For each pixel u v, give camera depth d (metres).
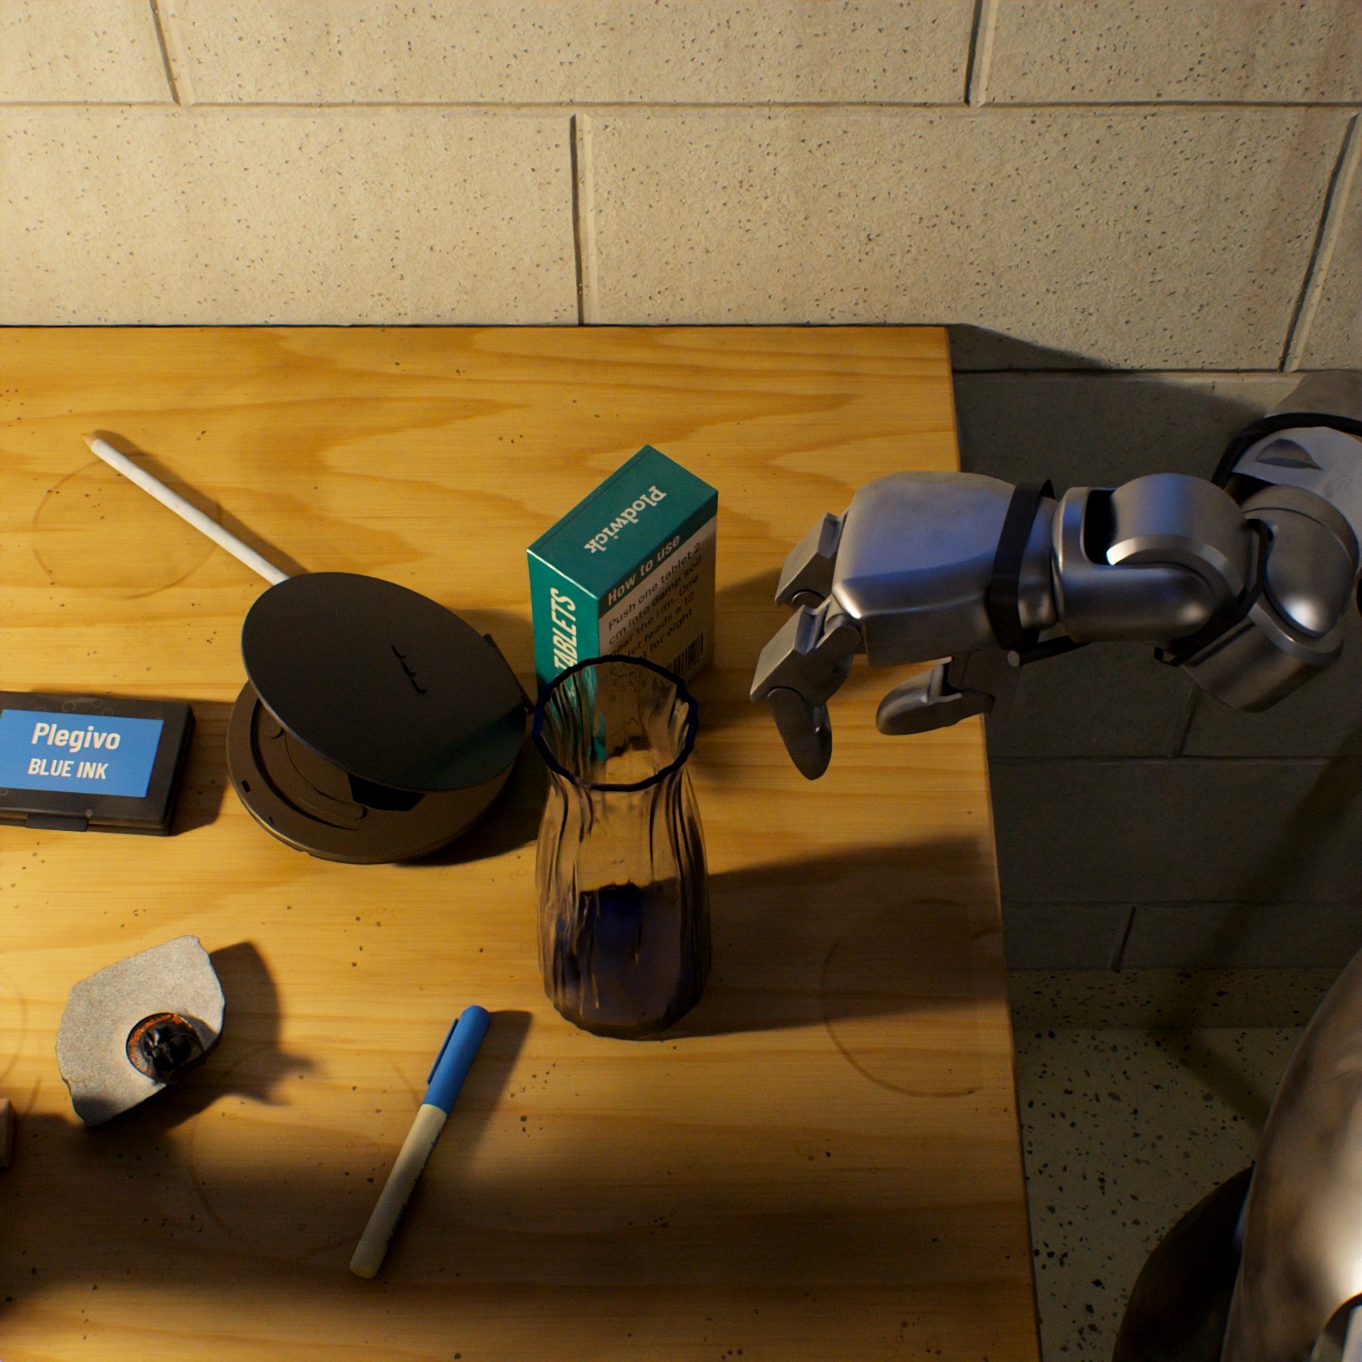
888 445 1.383
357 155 1.334
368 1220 1.118
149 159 1.335
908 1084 1.159
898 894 1.218
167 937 1.200
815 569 1.030
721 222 1.377
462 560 1.333
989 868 1.227
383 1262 1.107
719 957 1.197
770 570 1.332
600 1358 1.083
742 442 1.383
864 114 1.315
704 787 1.252
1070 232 1.386
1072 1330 1.985
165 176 1.345
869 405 1.399
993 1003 1.184
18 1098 1.150
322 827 1.210
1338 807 1.866
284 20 1.261
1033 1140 2.078
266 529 1.344
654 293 1.421
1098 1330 1.985
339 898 1.213
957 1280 1.105
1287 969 2.060
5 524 1.344
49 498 1.355
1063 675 1.726
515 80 1.294
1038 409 1.504
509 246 1.390
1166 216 1.377
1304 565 0.968
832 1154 1.139
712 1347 1.086
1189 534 0.939
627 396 1.401
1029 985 2.074
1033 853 1.914
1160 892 1.963
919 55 1.284
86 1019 1.156
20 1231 1.113
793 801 1.248
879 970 1.194
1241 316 1.442
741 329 1.432
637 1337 1.088
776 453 1.379
